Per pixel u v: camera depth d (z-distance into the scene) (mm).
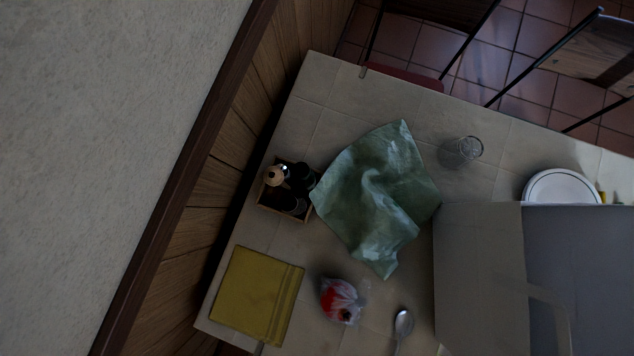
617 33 656
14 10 153
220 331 587
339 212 617
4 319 212
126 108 258
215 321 590
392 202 565
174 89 315
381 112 666
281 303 593
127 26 227
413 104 667
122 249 327
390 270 578
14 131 175
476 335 427
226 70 392
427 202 577
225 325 588
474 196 624
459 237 497
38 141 192
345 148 652
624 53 691
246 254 611
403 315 580
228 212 676
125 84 247
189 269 560
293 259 610
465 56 1499
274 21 526
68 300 271
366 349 573
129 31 231
